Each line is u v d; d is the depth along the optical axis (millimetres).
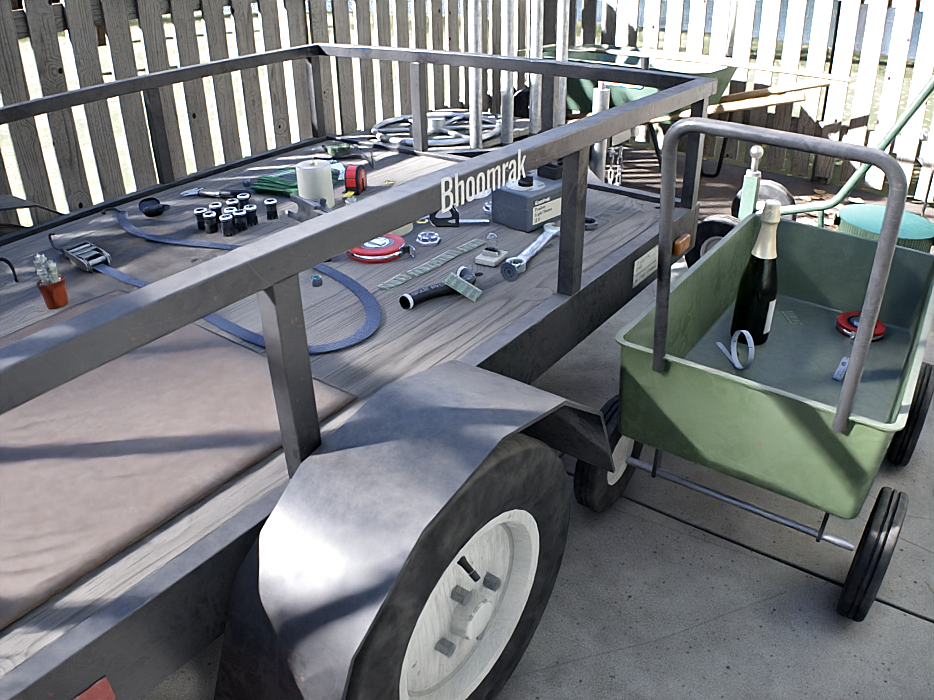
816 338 1611
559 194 1587
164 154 1884
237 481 862
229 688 771
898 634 1204
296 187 1828
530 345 1187
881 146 2183
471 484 840
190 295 620
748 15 3407
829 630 1226
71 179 2220
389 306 1263
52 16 1999
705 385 1152
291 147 2235
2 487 836
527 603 1114
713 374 1122
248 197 1708
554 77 1771
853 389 976
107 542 758
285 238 710
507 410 858
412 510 730
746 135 872
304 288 1330
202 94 2521
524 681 1169
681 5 3587
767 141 860
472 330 1185
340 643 682
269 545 765
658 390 1214
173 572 715
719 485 1590
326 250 740
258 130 2773
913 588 1294
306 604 715
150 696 1134
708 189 3475
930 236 2018
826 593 1302
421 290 1256
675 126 927
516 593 1100
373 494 753
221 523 798
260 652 741
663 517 1507
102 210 1753
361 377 1065
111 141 2294
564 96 3058
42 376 526
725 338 1616
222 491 845
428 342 1153
